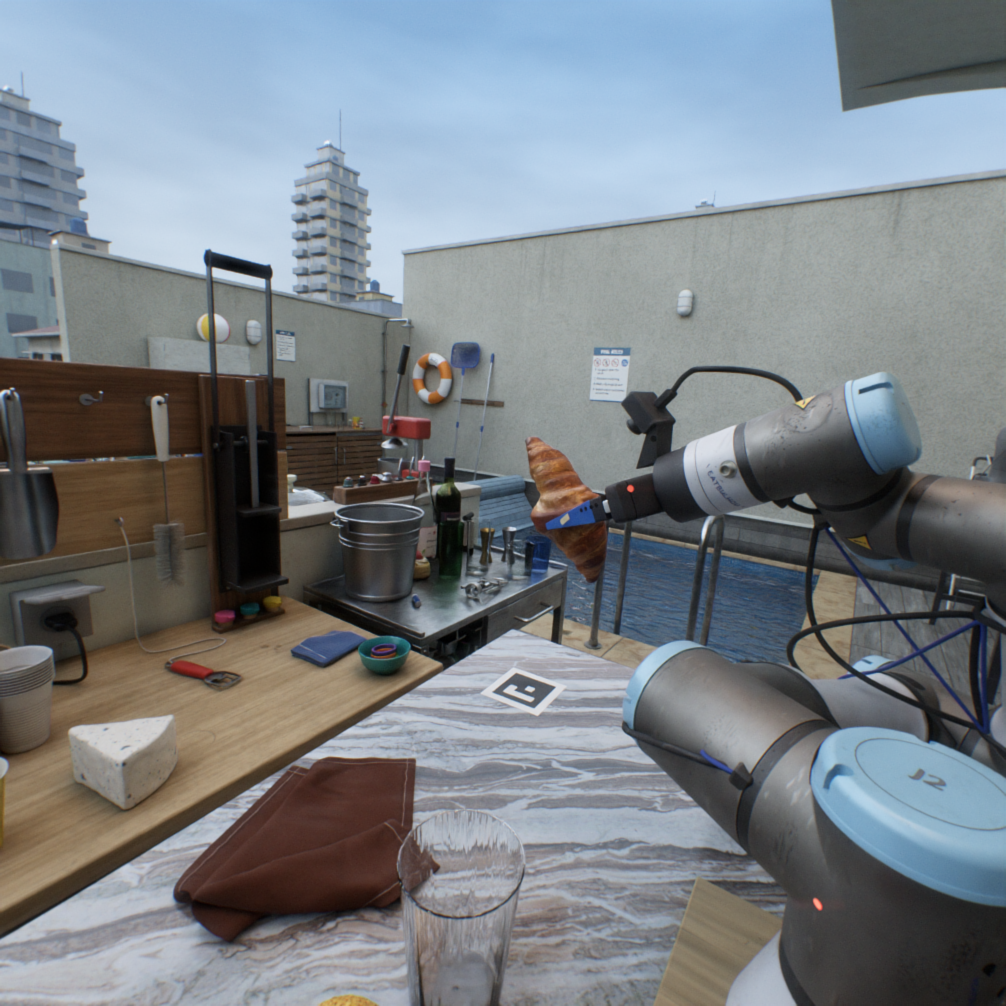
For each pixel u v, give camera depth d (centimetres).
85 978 33.4
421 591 131.0
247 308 505.7
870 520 36.5
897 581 426.5
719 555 273.3
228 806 47.8
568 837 46.8
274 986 33.8
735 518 490.9
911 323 397.3
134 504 90.7
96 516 86.4
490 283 603.6
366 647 94.1
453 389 654.7
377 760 54.6
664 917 40.0
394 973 35.0
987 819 21.9
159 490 93.6
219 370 465.6
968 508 32.1
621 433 539.7
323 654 94.2
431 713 63.9
